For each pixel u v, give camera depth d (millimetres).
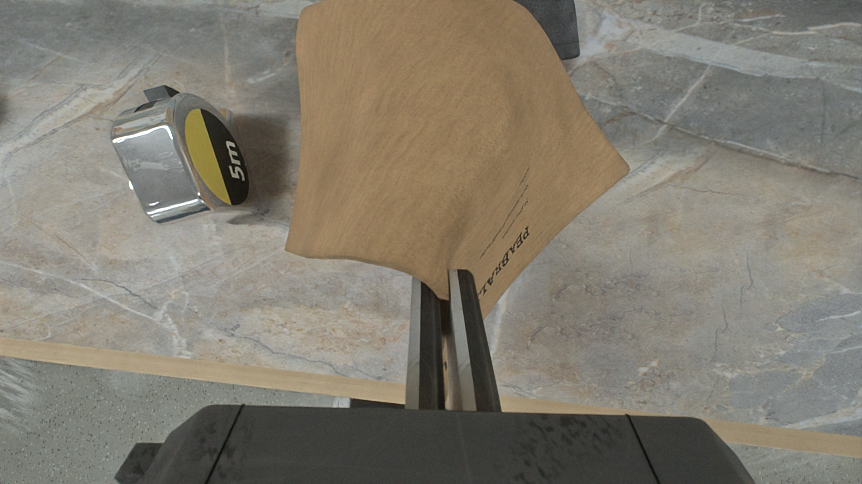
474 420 63
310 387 267
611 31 263
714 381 254
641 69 262
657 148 260
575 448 59
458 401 84
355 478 55
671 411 254
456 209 125
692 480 56
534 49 211
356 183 138
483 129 141
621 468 57
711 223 257
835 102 256
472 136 138
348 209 130
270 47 273
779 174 256
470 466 57
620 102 262
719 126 259
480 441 60
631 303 258
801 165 255
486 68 156
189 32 276
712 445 60
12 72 281
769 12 259
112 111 277
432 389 80
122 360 273
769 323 253
